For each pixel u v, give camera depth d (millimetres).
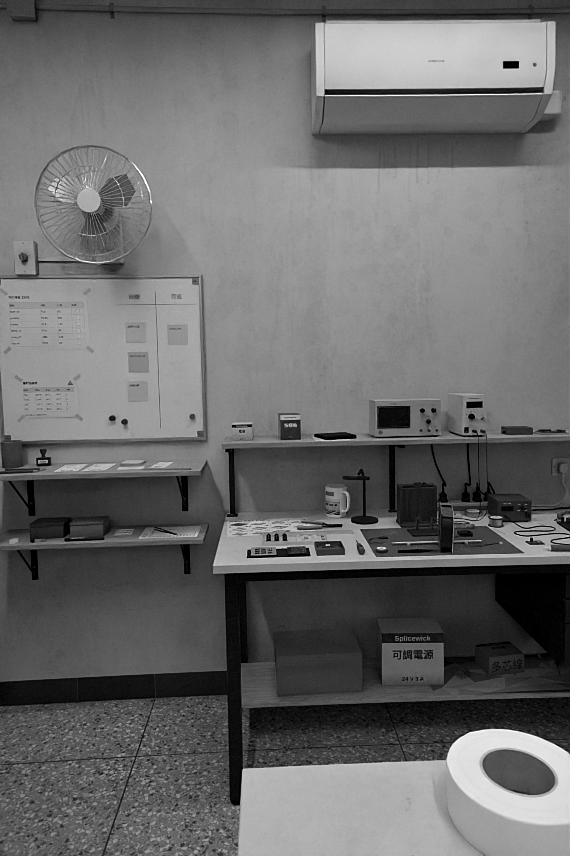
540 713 2242
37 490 2283
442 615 2400
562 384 2336
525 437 2108
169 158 2194
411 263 2268
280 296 2257
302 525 2108
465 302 2290
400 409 2133
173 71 2168
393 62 1995
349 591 2374
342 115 2068
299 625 2378
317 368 2288
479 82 2021
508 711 2255
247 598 2358
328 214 2237
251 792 738
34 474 2038
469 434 2134
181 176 2202
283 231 2236
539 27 2017
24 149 2170
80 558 2314
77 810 1796
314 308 2267
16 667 2342
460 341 2303
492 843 635
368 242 2253
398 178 2237
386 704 2306
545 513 2230
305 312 2267
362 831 675
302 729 2157
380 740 2089
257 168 2211
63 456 2276
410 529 2007
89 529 2155
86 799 1839
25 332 2214
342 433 2185
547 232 2280
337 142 2215
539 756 717
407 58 1997
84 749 2075
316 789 741
